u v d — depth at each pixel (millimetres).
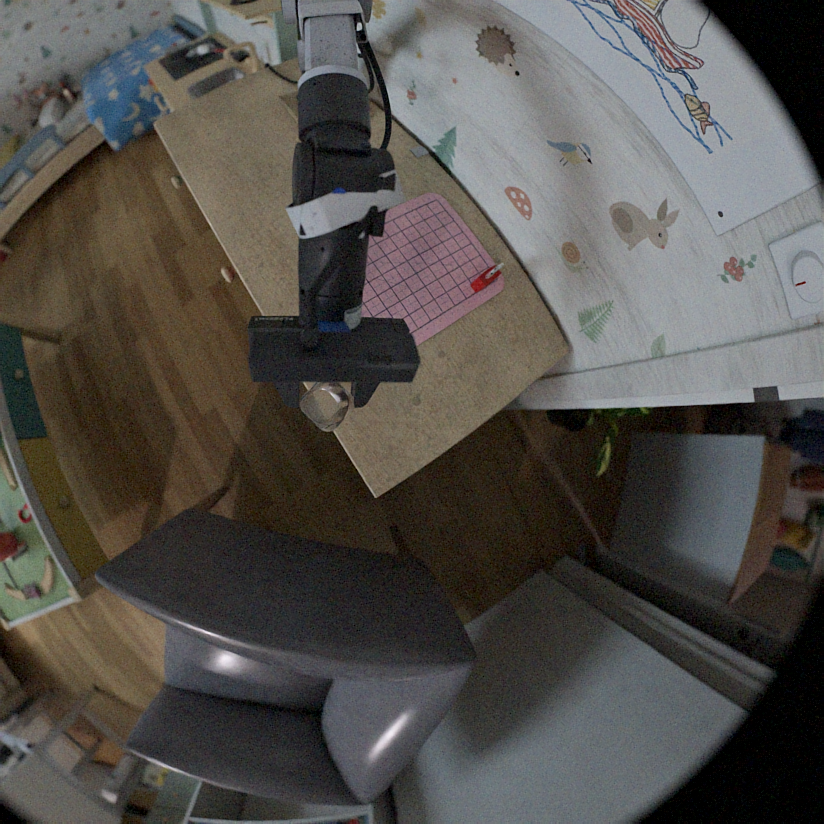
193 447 1104
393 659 370
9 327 801
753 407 790
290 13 165
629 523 978
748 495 372
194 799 395
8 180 872
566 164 277
